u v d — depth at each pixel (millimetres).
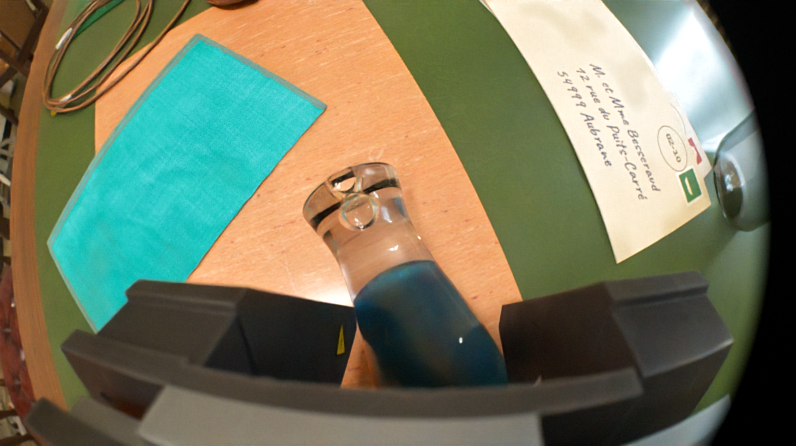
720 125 145
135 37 252
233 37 225
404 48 200
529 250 164
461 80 189
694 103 155
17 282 226
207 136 206
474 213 172
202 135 207
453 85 189
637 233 150
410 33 202
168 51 235
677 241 144
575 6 185
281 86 204
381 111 192
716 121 147
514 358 102
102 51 260
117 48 249
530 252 164
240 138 201
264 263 185
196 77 219
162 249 195
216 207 194
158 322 55
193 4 246
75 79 261
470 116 184
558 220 164
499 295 161
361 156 188
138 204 206
